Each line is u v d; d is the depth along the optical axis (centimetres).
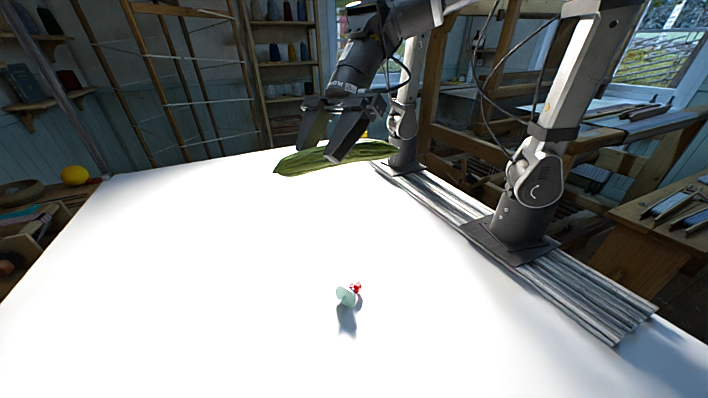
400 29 35.4
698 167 180.9
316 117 37.1
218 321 37.7
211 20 222.3
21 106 129.8
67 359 33.5
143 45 133.6
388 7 35.8
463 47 326.5
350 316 38.0
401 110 67.6
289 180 76.5
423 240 52.2
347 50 35.4
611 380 30.2
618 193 223.8
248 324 37.2
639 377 30.4
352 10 36.6
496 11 164.1
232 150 282.9
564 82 33.5
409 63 62.2
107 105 222.0
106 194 71.3
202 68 213.7
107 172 79.4
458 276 44.0
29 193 103.1
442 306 39.1
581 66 31.5
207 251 50.6
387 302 39.9
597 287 40.7
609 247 123.6
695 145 179.8
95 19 194.9
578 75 32.0
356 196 67.8
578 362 32.0
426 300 40.1
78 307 40.2
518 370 31.3
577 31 32.6
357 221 58.2
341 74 34.6
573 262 43.6
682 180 135.1
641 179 182.0
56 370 32.3
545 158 36.5
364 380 30.7
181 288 43.0
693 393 29.0
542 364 31.9
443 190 68.2
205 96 226.5
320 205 64.3
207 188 73.2
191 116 251.3
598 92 186.4
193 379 31.2
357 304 39.7
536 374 30.9
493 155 141.0
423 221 57.7
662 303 139.3
